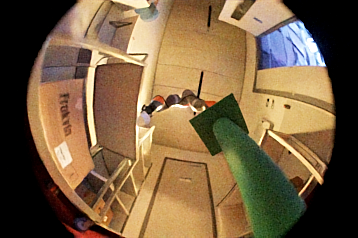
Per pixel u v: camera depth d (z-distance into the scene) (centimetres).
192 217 101.5
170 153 263.9
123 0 31.1
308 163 16.3
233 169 28.6
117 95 64.3
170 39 204.8
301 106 53.2
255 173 18.4
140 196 126.6
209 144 67.8
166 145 292.5
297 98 59.3
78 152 25.8
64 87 15.4
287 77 74.0
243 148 29.0
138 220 82.7
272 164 17.0
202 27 185.2
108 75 60.0
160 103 98.0
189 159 251.2
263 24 73.5
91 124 75.9
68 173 17.5
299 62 164.2
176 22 185.2
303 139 46.2
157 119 271.2
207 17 170.4
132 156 79.1
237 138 35.4
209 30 186.4
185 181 177.1
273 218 5.1
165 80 239.7
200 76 227.5
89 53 47.1
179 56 218.6
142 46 135.3
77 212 26.0
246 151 26.9
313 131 30.8
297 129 59.2
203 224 88.1
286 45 163.8
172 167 211.8
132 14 68.9
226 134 43.3
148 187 149.6
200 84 232.5
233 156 31.0
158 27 158.7
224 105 59.3
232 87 229.1
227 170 218.8
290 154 60.0
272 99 114.8
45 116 8.8
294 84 62.0
